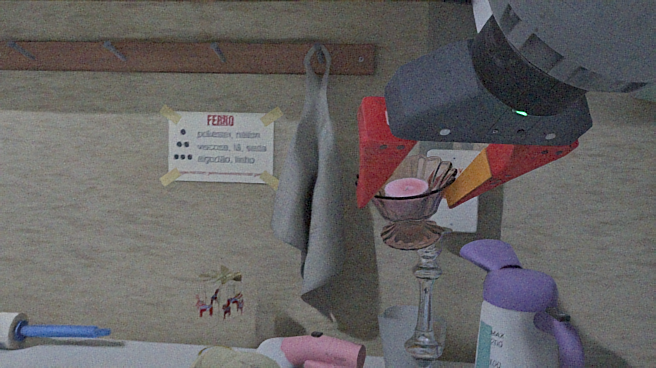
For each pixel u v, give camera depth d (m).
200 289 0.817
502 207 0.763
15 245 0.841
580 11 0.173
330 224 0.714
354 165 0.780
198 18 0.787
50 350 0.761
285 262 0.800
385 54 0.764
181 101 0.798
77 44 0.787
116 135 0.812
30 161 0.829
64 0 0.794
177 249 0.816
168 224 0.814
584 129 0.292
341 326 0.799
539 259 0.763
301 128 0.728
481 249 0.666
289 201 0.701
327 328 0.801
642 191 0.742
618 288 0.754
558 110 0.248
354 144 0.778
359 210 0.784
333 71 0.752
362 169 0.339
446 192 0.428
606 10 0.168
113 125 0.811
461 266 0.774
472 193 0.392
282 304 0.806
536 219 0.760
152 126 0.805
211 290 0.816
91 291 0.835
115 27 0.799
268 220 0.798
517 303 0.580
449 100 0.256
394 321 0.790
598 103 0.740
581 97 0.266
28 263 0.841
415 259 0.780
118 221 0.822
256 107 0.788
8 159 0.832
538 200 0.757
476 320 0.777
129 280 0.828
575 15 0.176
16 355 0.740
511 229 0.764
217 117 0.791
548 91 0.232
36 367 0.702
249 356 0.597
